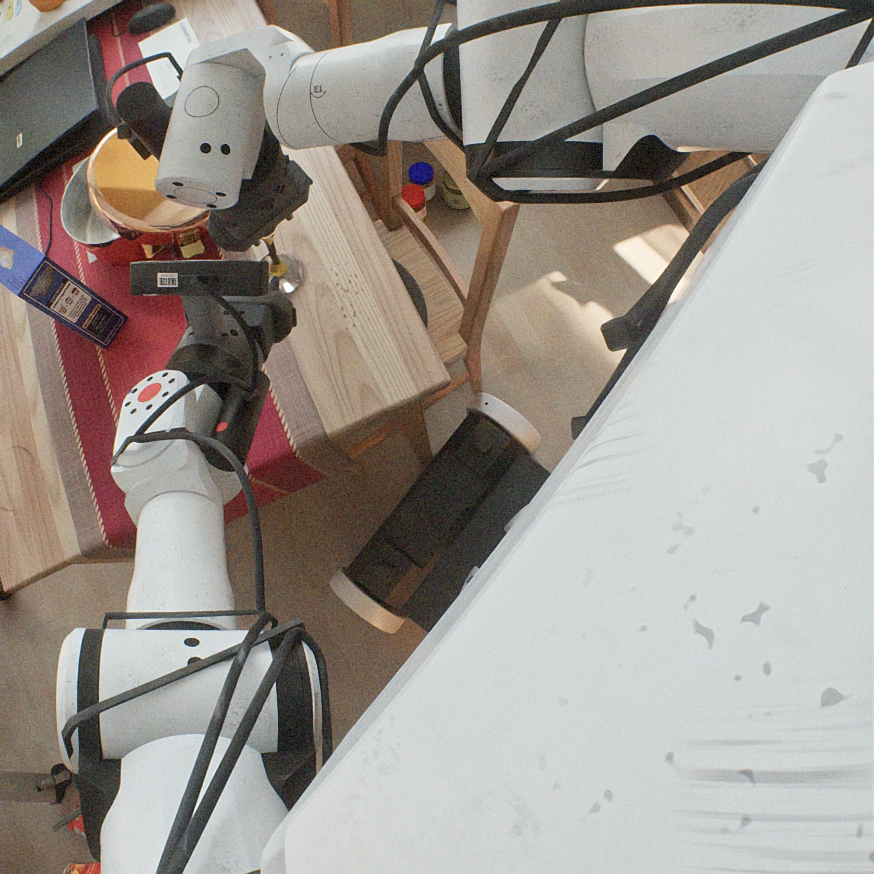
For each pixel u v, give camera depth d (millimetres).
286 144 349
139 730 222
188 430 393
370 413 714
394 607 1208
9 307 791
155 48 882
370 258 756
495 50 230
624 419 69
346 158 1201
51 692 1395
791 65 156
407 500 1249
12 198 840
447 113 289
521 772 50
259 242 625
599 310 1507
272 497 852
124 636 251
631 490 62
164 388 424
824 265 61
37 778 1243
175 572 323
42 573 703
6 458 739
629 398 71
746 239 72
